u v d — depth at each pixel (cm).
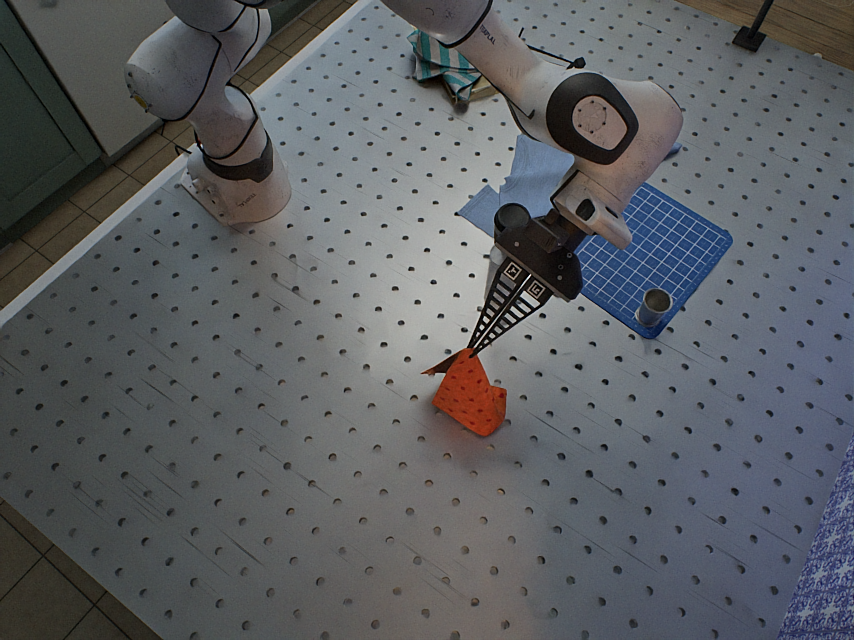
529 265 82.5
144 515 94.9
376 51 143.8
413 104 135.9
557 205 80.3
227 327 110.0
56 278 114.5
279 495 96.4
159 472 97.9
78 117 196.3
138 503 95.7
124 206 122.7
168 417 102.2
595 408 103.4
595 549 93.0
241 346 108.3
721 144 131.1
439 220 121.3
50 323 110.1
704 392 104.9
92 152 207.2
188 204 122.7
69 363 106.6
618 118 71.5
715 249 118.3
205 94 92.2
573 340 109.3
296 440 100.5
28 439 100.3
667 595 90.1
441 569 91.5
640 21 149.4
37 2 166.9
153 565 91.5
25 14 166.0
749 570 91.8
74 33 179.6
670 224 120.9
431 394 104.4
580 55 143.6
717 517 95.3
